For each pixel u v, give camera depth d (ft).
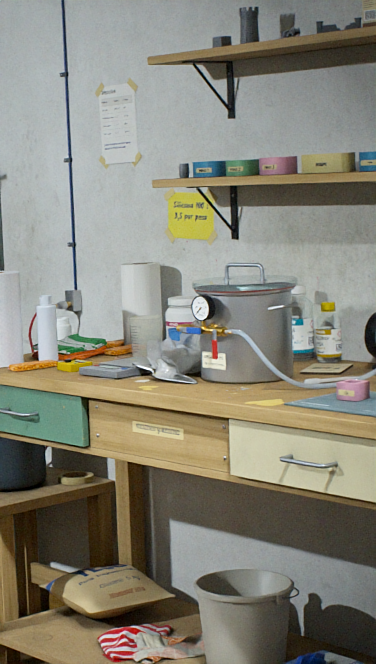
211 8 11.929
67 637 12.133
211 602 10.848
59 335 12.611
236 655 10.825
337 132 11.040
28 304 14.394
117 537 13.727
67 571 14.414
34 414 11.224
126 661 11.477
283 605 10.834
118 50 12.892
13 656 12.939
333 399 9.411
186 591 13.041
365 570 11.344
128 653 11.606
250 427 9.435
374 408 9.010
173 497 13.028
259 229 11.801
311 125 11.235
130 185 12.981
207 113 12.111
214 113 12.046
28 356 12.420
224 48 11.025
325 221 11.239
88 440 10.878
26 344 14.500
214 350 10.157
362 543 11.335
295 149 11.393
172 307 12.174
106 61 13.036
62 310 13.975
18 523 14.450
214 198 12.159
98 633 12.193
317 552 11.723
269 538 12.134
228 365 10.324
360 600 11.422
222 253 12.169
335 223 11.163
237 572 11.402
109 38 12.967
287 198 11.521
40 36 13.738
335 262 11.210
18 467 13.168
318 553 11.715
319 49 10.978
